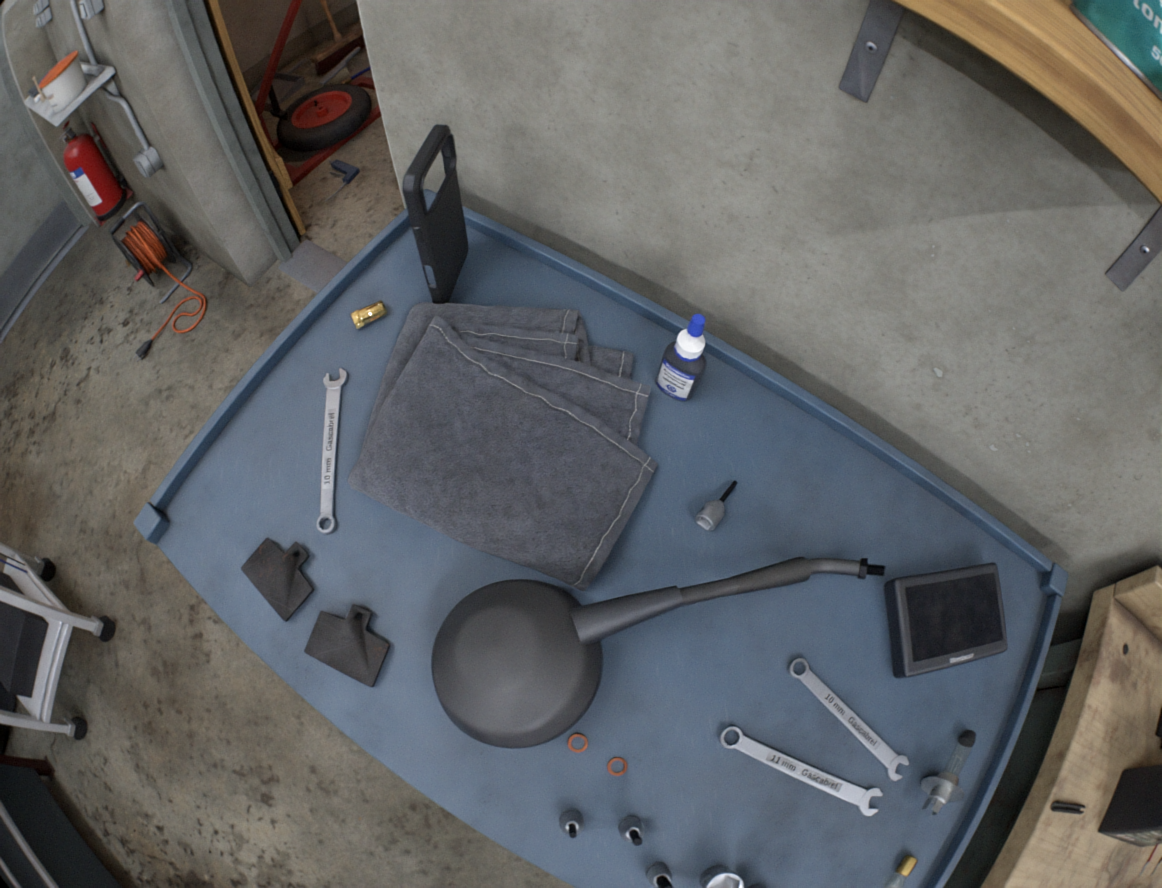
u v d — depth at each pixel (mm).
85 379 1430
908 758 399
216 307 1543
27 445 1324
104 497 1285
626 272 586
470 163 572
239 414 498
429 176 631
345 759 1095
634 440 491
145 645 1141
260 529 457
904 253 371
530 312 534
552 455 462
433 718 407
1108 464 361
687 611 449
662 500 485
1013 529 513
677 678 428
